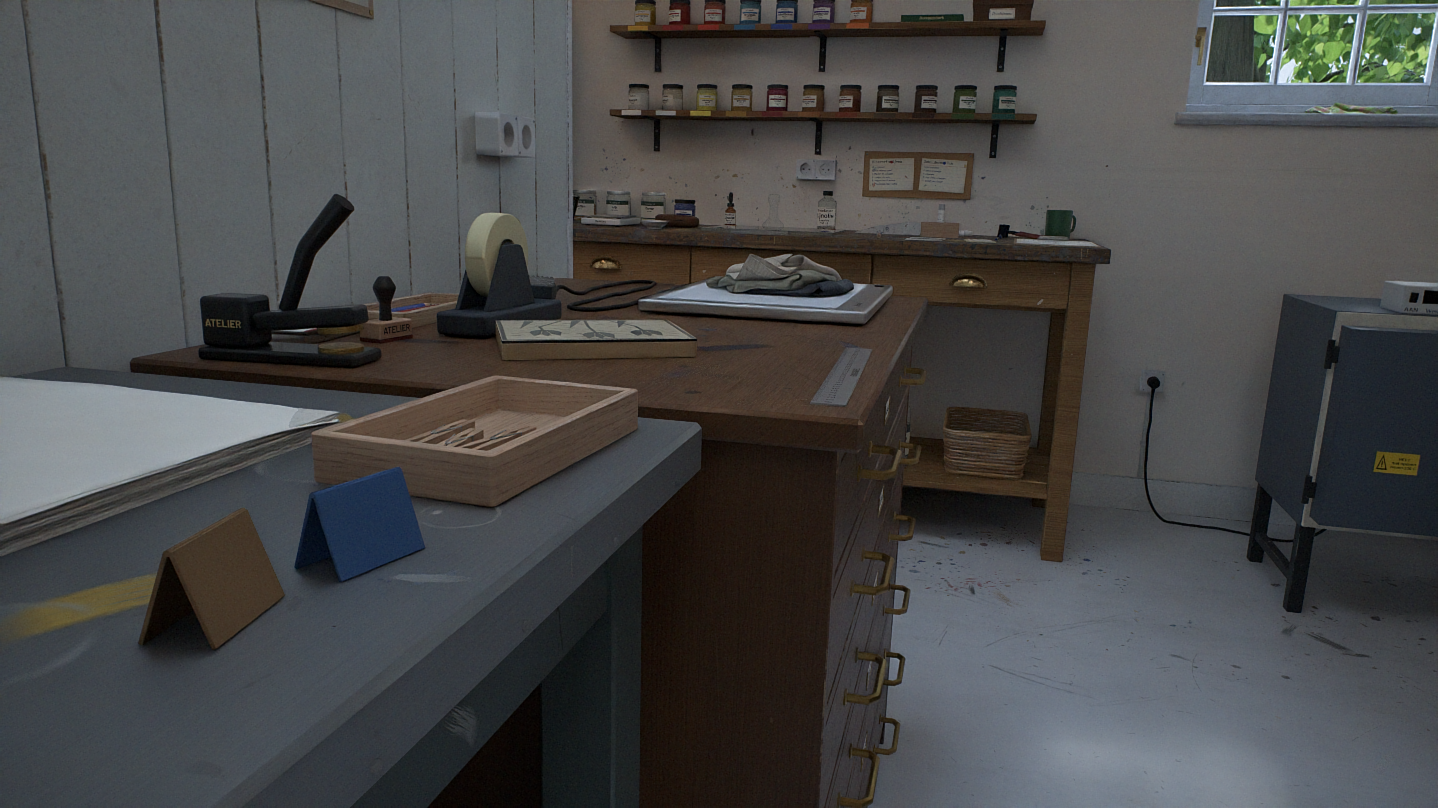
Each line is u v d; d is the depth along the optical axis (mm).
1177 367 3224
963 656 2240
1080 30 3091
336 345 941
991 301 2741
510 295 1169
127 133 939
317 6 1186
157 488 538
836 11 3260
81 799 277
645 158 3524
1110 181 3159
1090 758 1846
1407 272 3005
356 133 1280
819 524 816
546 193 1853
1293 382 2619
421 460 543
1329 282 3063
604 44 3476
